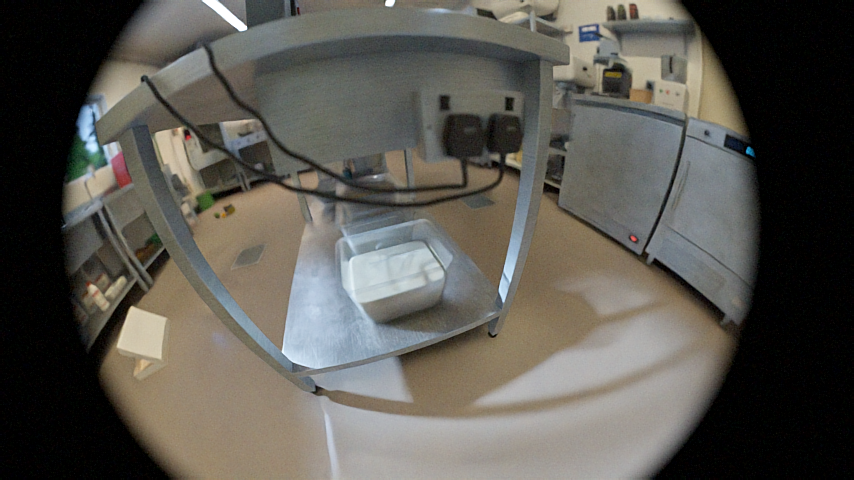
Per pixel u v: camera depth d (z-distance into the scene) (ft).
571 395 1.457
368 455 1.270
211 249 4.713
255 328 1.243
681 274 1.827
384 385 1.945
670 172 1.870
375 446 1.354
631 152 2.532
